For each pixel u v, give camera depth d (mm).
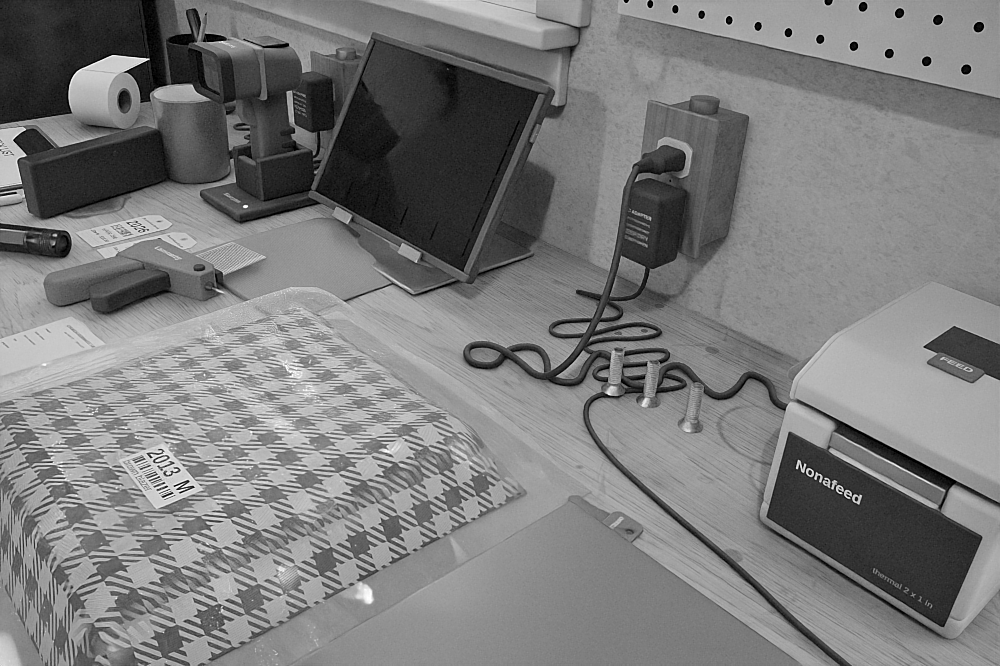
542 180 912
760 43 659
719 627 423
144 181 1006
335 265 844
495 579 444
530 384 692
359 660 398
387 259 860
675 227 716
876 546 494
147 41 1544
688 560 532
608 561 458
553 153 889
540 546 465
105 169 960
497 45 881
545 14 819
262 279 819
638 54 774
